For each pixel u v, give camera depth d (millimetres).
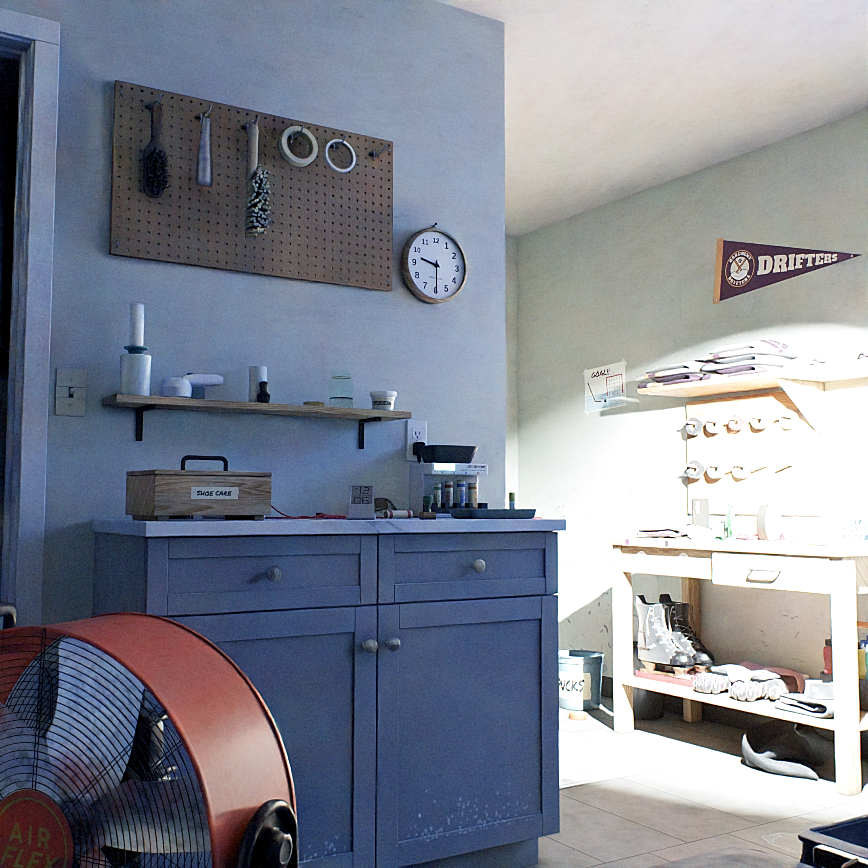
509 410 5632
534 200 5058
